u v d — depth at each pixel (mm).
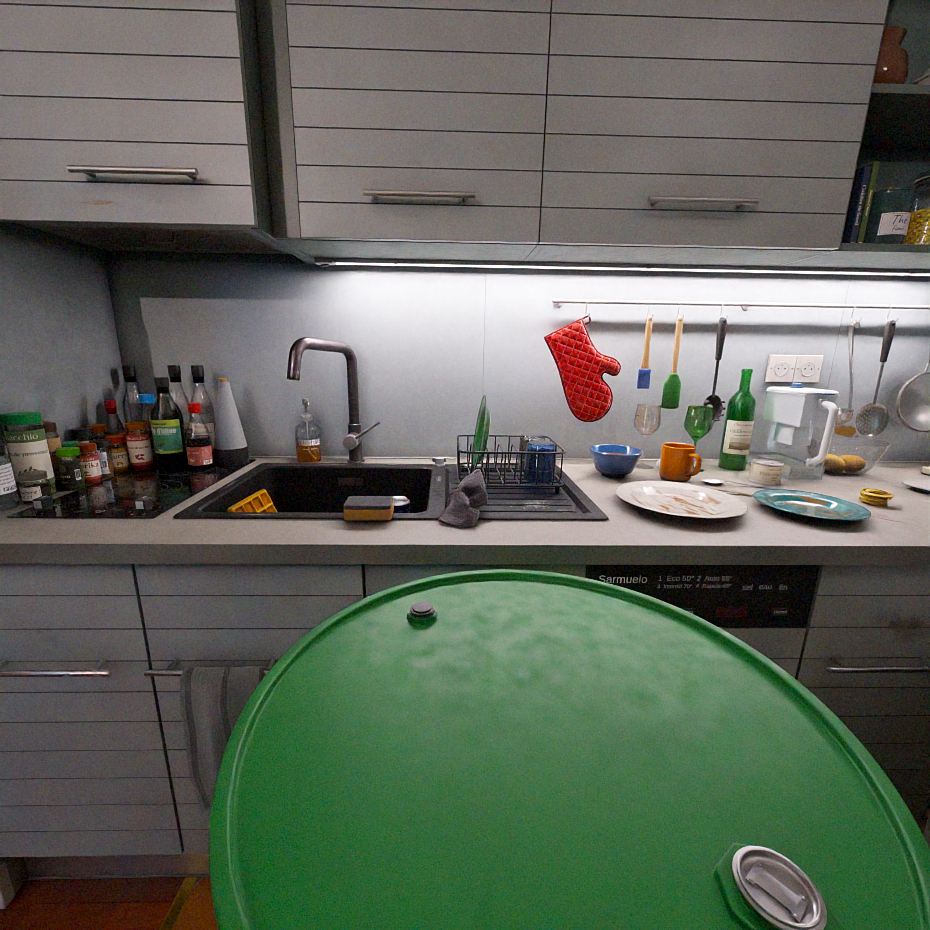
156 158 891
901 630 903
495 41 937
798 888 302
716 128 985
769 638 901
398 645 565
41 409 1106
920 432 1490
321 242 1058
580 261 1234
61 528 864
